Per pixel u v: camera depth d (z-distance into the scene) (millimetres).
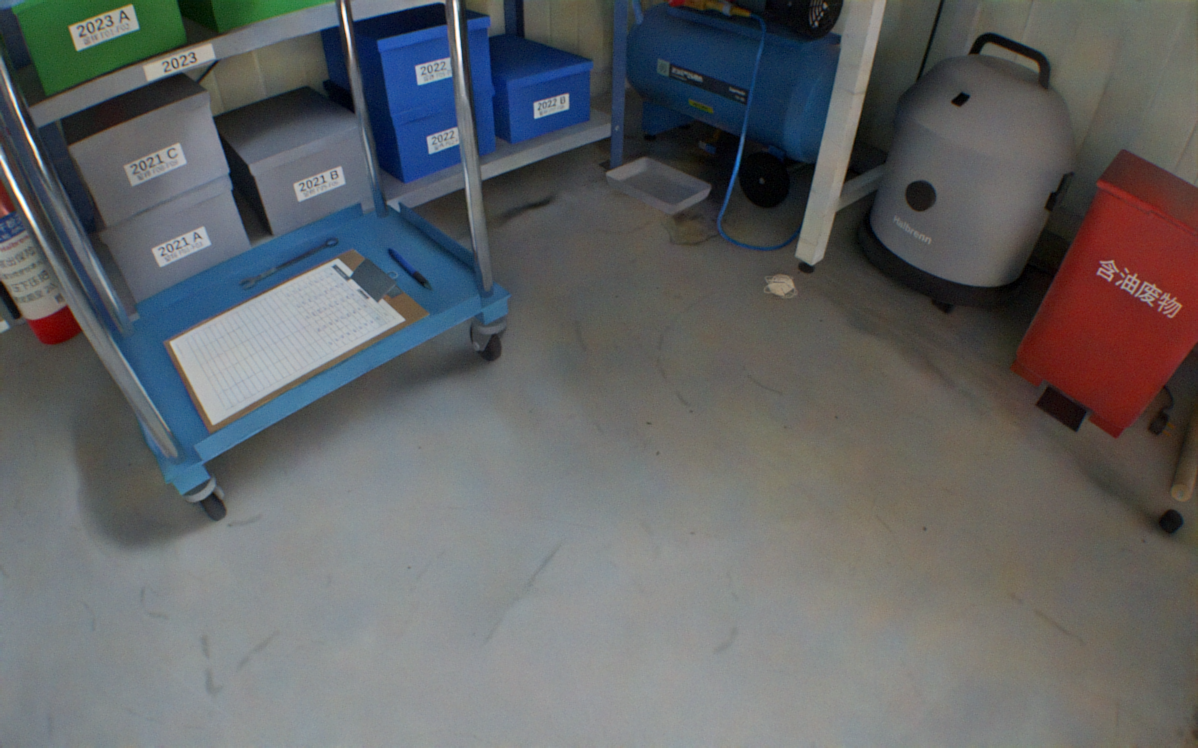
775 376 956
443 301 856
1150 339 746
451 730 584
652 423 884
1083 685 595
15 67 783
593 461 835
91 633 616
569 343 1000
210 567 697
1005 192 868
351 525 753
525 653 647
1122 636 633
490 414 891
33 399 886
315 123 1022
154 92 815
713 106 1301
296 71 1192
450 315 811
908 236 1014
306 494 783
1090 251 766
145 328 815
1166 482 803
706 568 725
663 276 1133
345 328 809
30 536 700
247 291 875
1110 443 862
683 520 772
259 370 751
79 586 658
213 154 857
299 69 1194
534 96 1222
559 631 667
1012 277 1001
